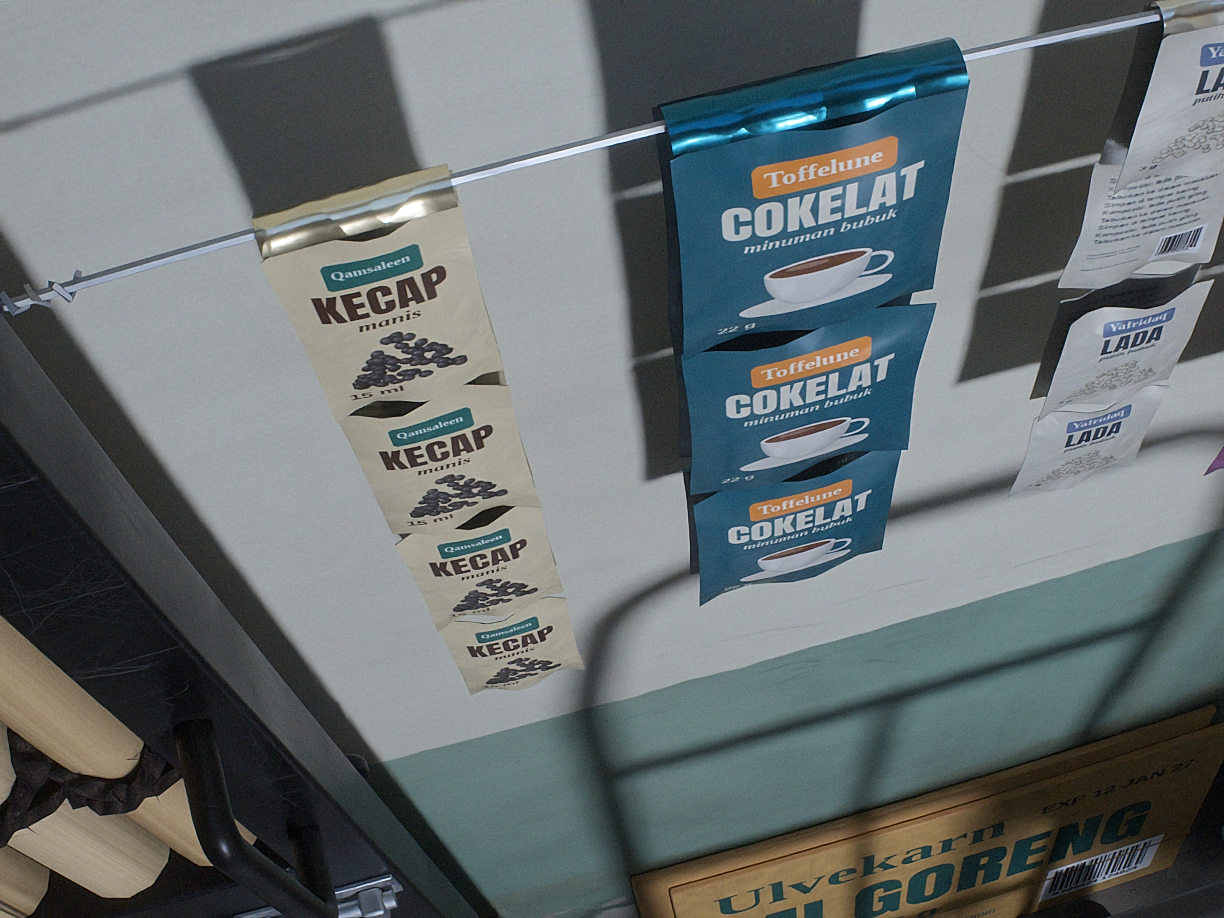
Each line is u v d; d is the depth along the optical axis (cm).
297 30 43.0
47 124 43.5
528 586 63.5
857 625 99.2
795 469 59.7
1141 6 51.0
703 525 62.5
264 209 49.5
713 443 56.3
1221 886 69.0
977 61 51.8
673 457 72.2
